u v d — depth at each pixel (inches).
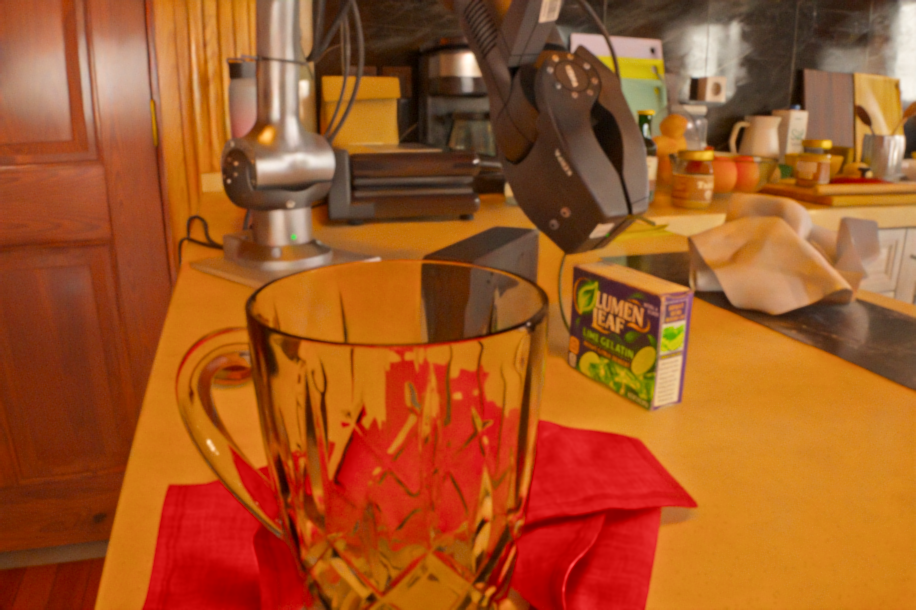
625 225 16.80
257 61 25.27
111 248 55.63
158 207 55.99
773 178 56.79
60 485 59.43
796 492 11.53
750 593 9.01
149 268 57.12
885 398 15.34
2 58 48.55
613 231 17.01
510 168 18.35
